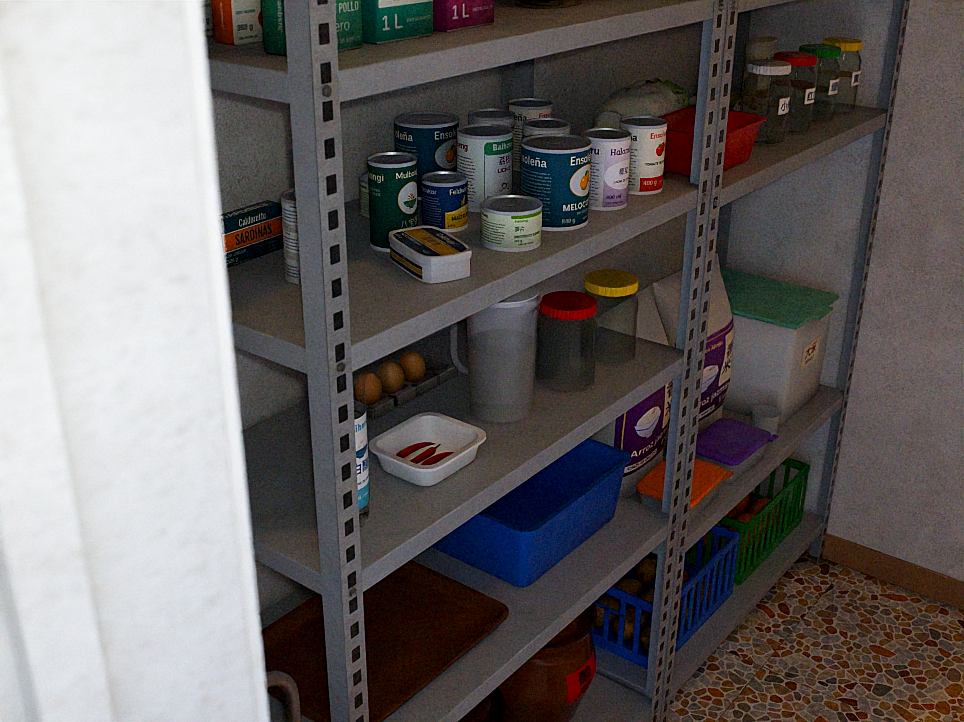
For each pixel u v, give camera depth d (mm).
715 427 2469
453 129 1729
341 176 1152
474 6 1370
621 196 1709
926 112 2458
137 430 419
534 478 2210
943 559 2789
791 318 2525
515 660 1749
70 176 368
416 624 1808
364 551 1406
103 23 363
